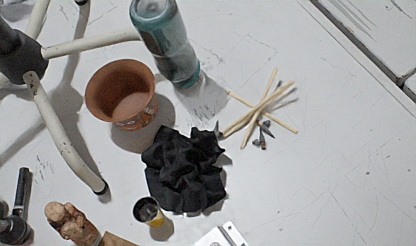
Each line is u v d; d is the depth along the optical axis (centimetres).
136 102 111.8
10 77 100.9
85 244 98.0
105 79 106.6
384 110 105.1
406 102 104.7
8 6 122.9
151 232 99.2
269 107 108.4
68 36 122.9
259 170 102.3
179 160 98.4
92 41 103.0
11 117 114.5
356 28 113.3
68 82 117.0
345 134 103.7
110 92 109.1
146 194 102.8
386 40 111.1
